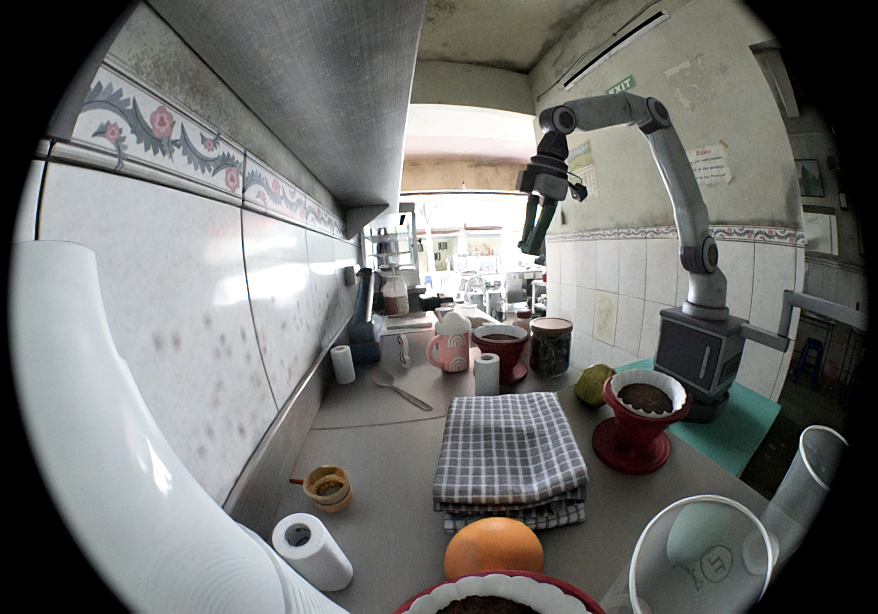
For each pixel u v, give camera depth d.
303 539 0.126
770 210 0.367
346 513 0.202
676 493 0.144
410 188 4.744
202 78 0.101
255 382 0.243
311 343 0.465
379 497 0.229
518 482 0.181
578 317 2.051
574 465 0.168
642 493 0.168
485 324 0.759
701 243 0.302
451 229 16.282
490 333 0.556
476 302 2.468
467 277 3.890
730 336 0.259
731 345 0.270
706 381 0.306
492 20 1.175
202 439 0.132
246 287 0.248
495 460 0.209
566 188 0.317
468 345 0.541
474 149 4.259
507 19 1.142
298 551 0.101
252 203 0.252
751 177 0.421
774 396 0.375
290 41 0.121
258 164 0.254
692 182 0.283
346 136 0.356
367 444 0.321
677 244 0.997
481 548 0.114
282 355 0.330
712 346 0.298
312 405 0.381
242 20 0.069
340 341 0.654
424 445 0.318
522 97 1.992
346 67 0.185
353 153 0.432
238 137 0.197
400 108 0.295
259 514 0.154
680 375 0.381
